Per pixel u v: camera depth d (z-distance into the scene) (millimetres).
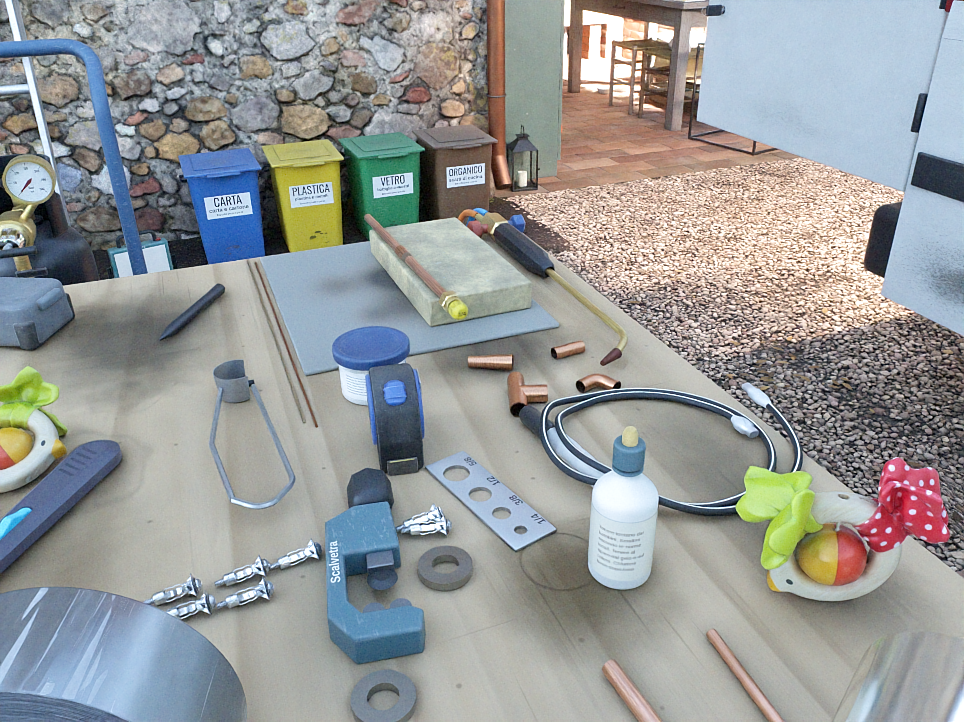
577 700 416
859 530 443
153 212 3415
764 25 2430
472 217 1108
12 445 577
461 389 692
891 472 438
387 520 511
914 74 1978
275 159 3176
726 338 2609
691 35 6425
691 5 4673
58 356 758
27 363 747
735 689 420
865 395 2291
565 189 4053
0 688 270
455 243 904
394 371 585
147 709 285
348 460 604
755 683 416
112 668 288
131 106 3228
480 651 444
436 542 523
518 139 3954
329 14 3326
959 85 1786
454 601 477
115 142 1181
